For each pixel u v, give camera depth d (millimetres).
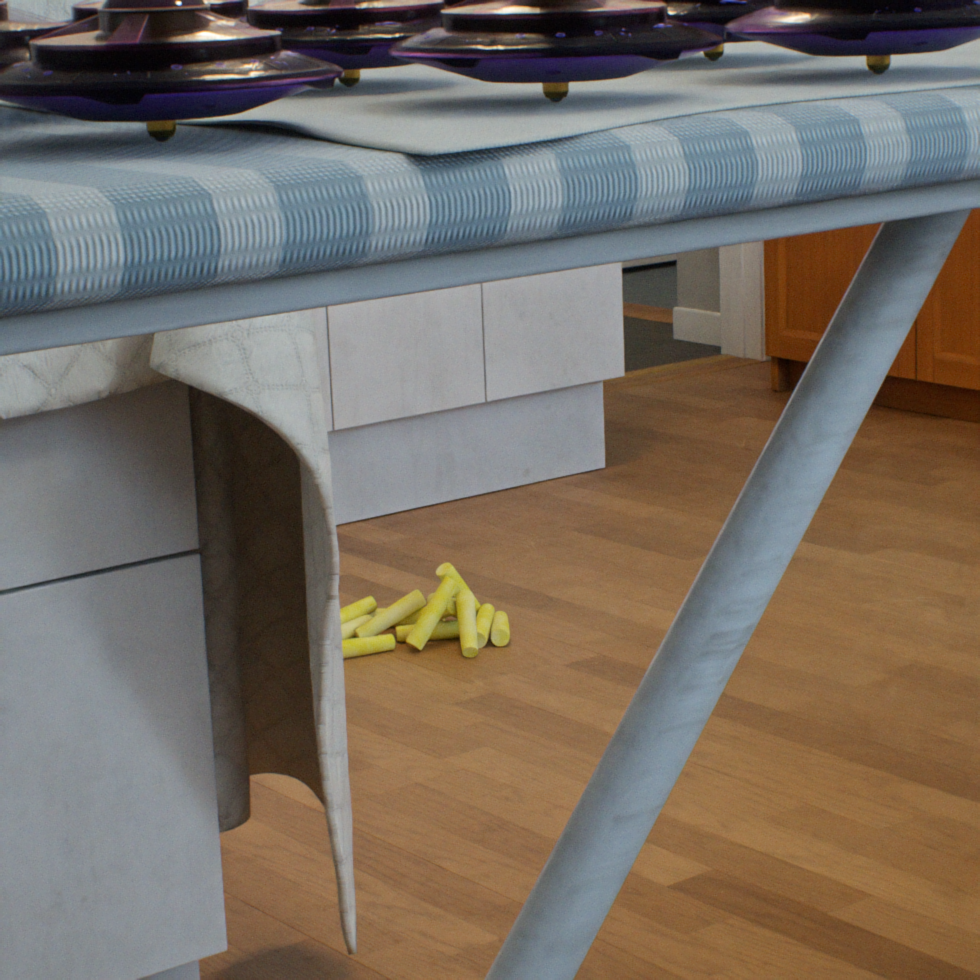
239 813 2205
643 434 4563
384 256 486
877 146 560
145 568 2049
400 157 489
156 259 450
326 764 2051
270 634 2286
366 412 3892
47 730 2016
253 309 485
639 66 572
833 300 4724
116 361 1939
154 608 2060
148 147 528
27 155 521
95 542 2016
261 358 1843
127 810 2075
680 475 4223
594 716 2982
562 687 3099
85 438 1995
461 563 3709
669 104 574
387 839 2612
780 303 4832
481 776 2791
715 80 652
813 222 576
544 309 4081
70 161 503
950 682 3056
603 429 4282
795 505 803
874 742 2850
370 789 2764
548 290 4080
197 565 2080
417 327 3927
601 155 513
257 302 486
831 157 551
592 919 774
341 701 2193
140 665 2061
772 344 4867
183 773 2104
